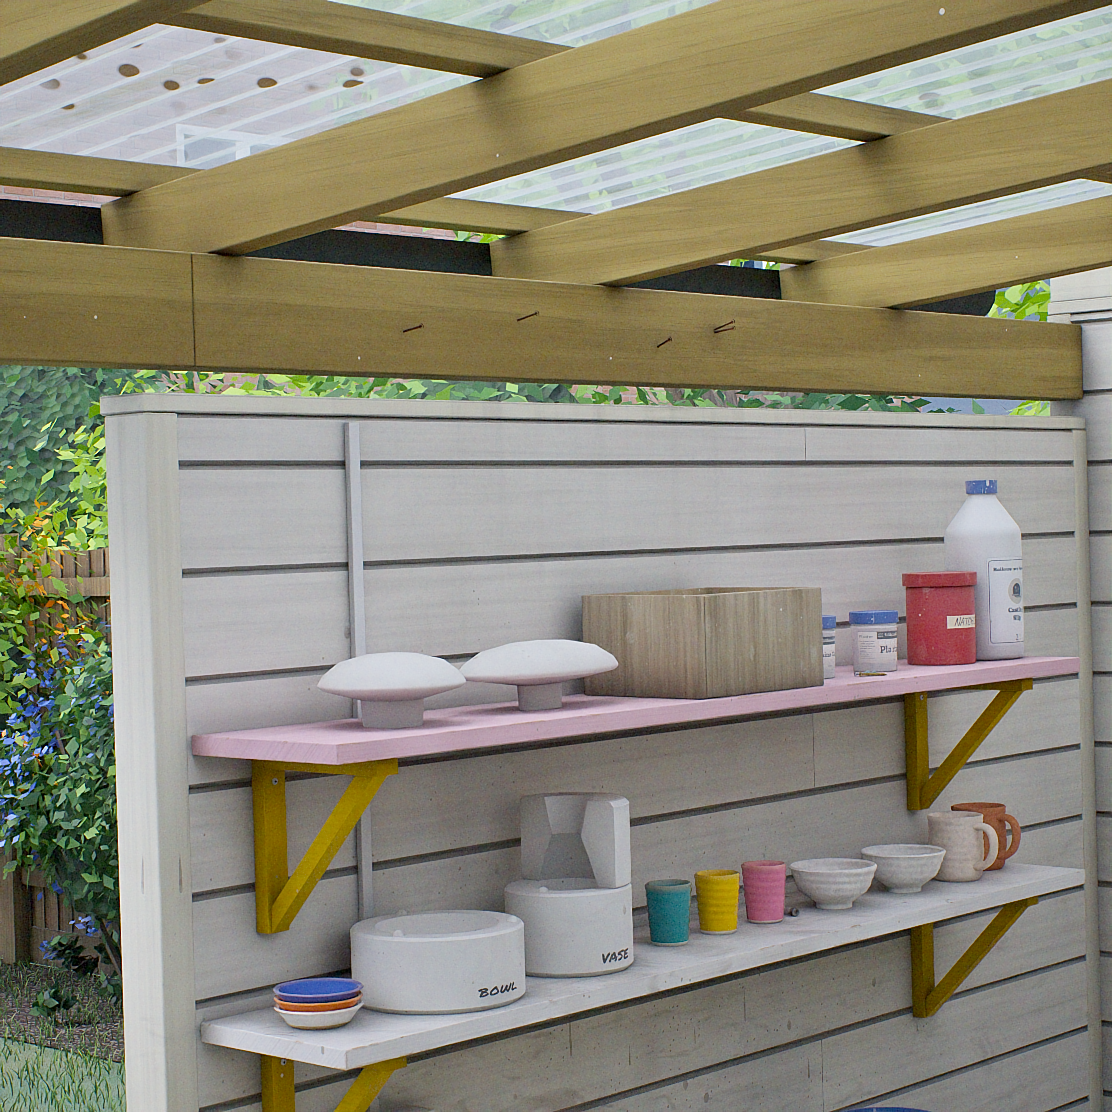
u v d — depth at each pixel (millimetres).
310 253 3086
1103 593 4061
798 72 2125
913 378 3697
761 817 3401
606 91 2280
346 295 2828
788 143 9051
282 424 2750
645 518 3221
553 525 3086
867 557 3598
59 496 12223
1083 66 8803
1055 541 3996
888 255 3650
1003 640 3560
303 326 2778
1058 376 4013
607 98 2279
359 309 2843
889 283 3651
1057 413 4109
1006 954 3871
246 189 2643
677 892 3033
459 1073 2950
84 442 12330
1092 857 4072
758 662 3035
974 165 2773
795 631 3093
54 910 10247
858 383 3589
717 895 3107
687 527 3286
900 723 3658
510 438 3029
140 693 2624
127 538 2631
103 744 7900
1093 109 2665
